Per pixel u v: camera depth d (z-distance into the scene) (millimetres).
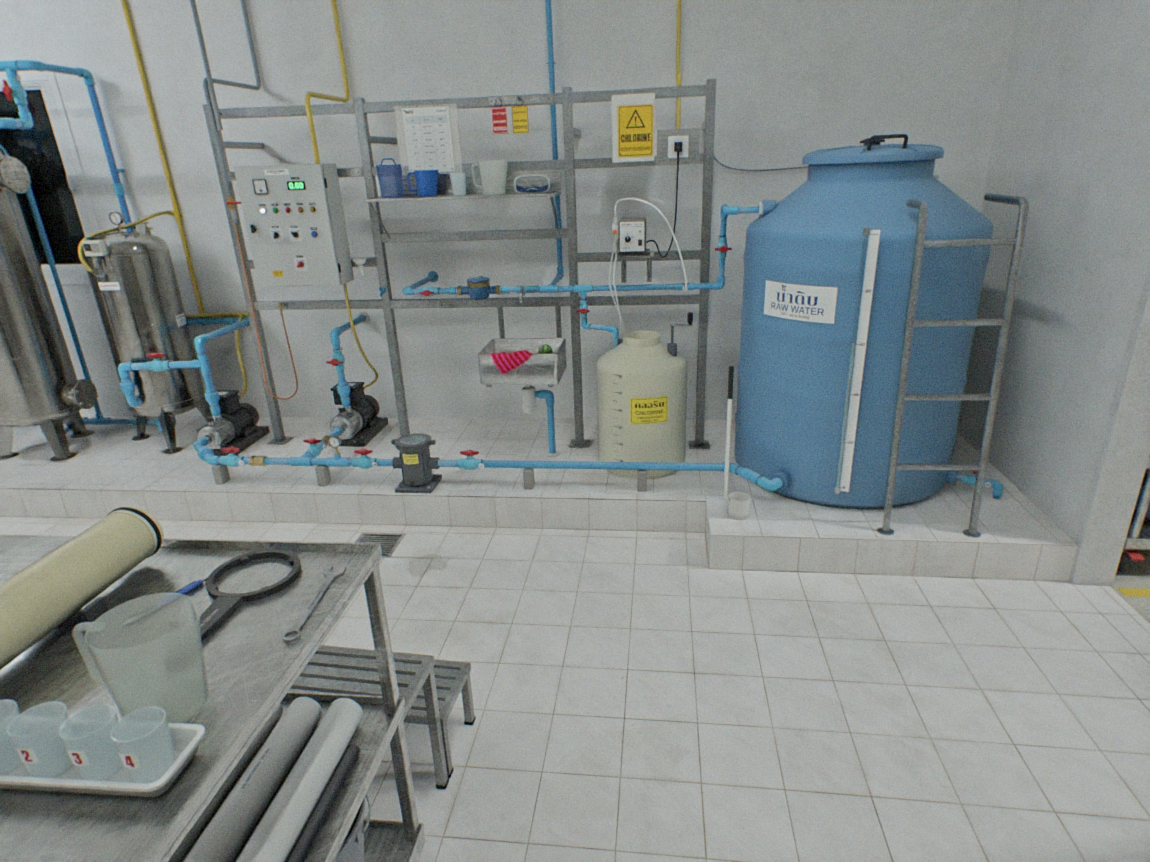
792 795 1770
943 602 2487
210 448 3566
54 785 790
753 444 3001
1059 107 2690
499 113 3017
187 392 3715
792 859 1614
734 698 2087
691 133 2975
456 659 2297
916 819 1699
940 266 2457
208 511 3269
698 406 3418
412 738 1991
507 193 3093
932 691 2088
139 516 1231
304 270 3234
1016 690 2082
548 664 2256
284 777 1240
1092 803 1729
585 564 2802
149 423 4049
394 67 3392
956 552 2590
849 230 2470
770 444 2901
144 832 761
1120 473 2392
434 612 2542
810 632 2358
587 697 2113
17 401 3530
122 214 3475
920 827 1679
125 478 3404
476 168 3135
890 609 2460
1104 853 1610
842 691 2099
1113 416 2336
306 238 3178
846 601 2511
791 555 2676
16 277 3404
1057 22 2720
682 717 2024
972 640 2294
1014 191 3012
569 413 3940
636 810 1745
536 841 1678
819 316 2592
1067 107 2638
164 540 1326
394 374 3547
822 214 2563
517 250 3641
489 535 3050
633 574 2722
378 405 3908
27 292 3453
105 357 4159
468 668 1958
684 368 3074
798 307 2634
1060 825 1676
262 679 976
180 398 3690
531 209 3557
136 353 3533
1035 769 1823
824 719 1999
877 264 2455
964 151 3238
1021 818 1695
